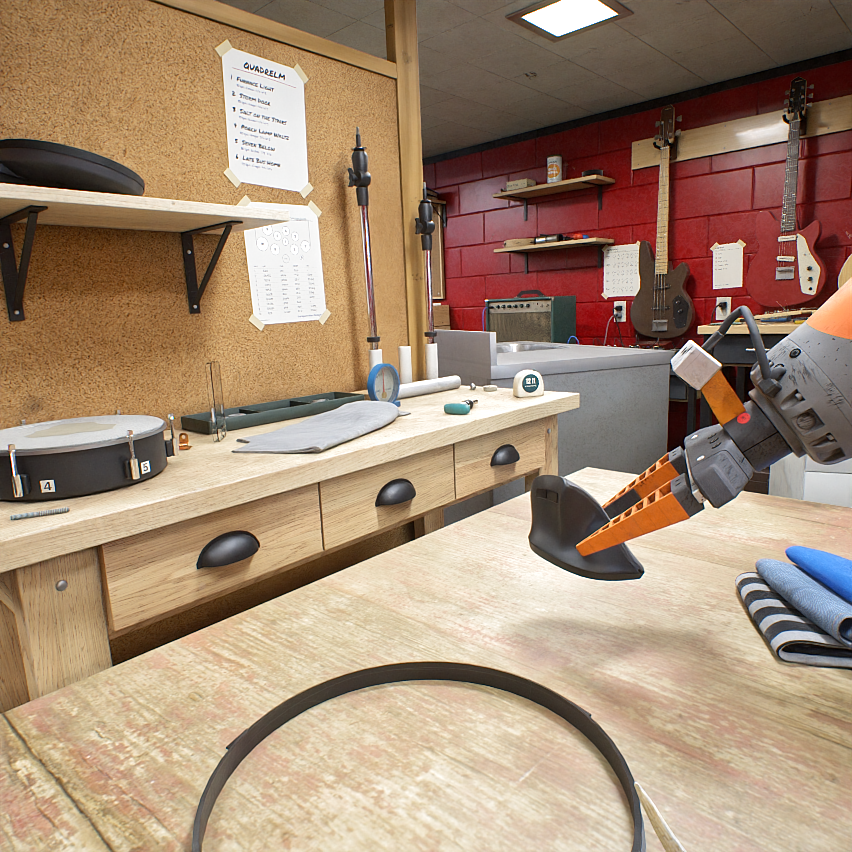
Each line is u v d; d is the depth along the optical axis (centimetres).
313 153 156.3
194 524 89.0
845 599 55.3
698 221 323.0
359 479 111.3
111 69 120.8
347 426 123.9
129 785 41.2
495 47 252.6
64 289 118.5
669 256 335.8
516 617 60.9
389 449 112.9
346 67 161.2
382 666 50.7
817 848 34.3
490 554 76.5
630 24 236.7
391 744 43.9
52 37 113.2
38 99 112.5
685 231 328.1
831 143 280.1
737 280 315.2
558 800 38.4
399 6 171.3
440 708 47.6
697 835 35.5
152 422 97.2
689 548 75.7
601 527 54.6
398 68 173.2
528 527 85.1
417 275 186.4
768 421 47.8
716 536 79.1
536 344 282.5
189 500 85.7
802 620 54.3
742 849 34.4
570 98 320.3
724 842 34.9
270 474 94.9
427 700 48.7
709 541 77.6
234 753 42.0
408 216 181.4
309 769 41.9
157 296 131.5
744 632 56.5
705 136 312.3
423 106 322.9
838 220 283.0
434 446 121.8
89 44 117.6
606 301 364.0
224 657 56.1
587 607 62.3
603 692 48.7
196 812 38.7
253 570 96.9
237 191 142.4
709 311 326.7
